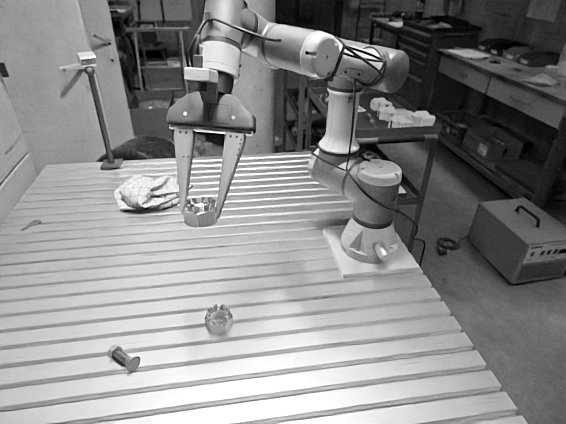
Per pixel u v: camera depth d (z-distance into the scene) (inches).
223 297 32.42
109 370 26.68
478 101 151.31
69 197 45.39
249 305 32.06
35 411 24.28
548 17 118.08
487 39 134.04
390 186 32.22
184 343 28.65
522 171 110.79
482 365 27.40
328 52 23.12
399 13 193.23
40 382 26.19
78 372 26.52
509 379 65.34
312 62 22.73
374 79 28.05
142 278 34.22
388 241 34.94
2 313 30.78
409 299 32.50
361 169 33.15
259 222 41.61
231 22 23.44
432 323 30.41
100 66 100.81
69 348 28.12
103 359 27.38
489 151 116.76
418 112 65.30
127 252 37.17
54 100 81.05
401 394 25.46
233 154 23.55
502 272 85.34
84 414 24.14
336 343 28.77
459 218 105.36
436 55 147.69
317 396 25.25
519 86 99.27
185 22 256.65
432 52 146.85
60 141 85.50
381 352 28.12
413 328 29.97
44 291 32.79
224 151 23.65
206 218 23.21
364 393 25.47
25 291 32.78
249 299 32.27
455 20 155.25
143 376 26.31
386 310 31.46
